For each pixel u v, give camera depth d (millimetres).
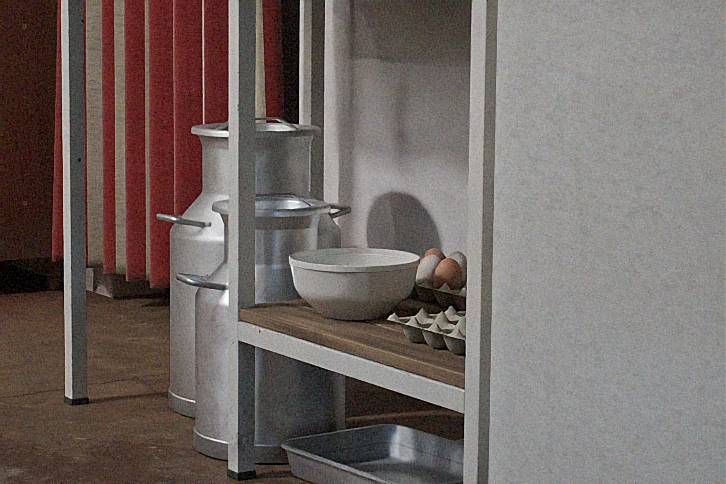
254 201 2720
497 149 1977
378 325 2608
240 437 2754
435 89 3251
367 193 3456
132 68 4046
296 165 3159
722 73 1685
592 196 1849
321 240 3141
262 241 2856
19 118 4372
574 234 1876
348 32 3476
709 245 1713
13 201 4387
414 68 3301
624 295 1818
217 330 2857
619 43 1800
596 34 1828
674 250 1753
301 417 2858
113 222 4190
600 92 1829
